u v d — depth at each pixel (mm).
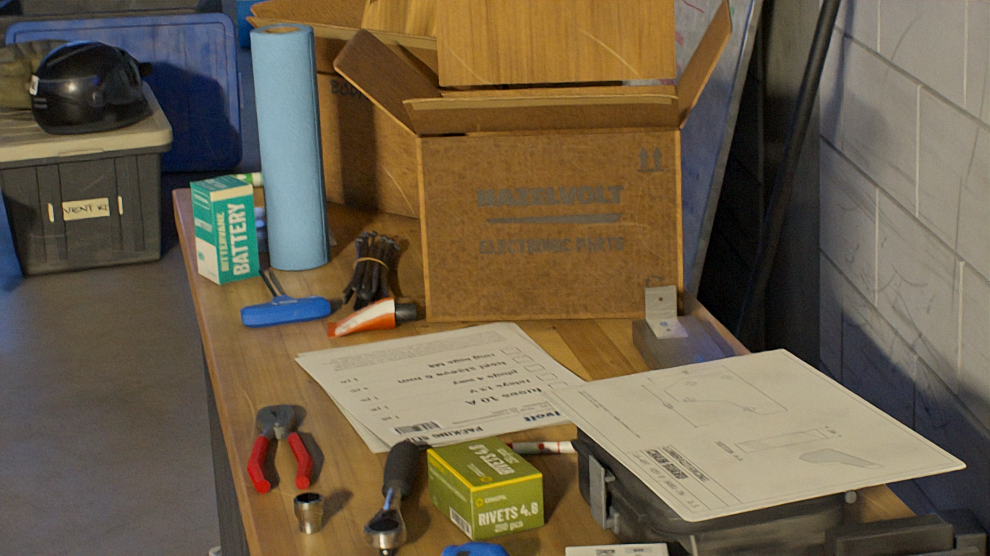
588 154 2015
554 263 2051
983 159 2613
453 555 1477
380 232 2410
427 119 1973
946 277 2805
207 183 2244
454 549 1484
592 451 1582
